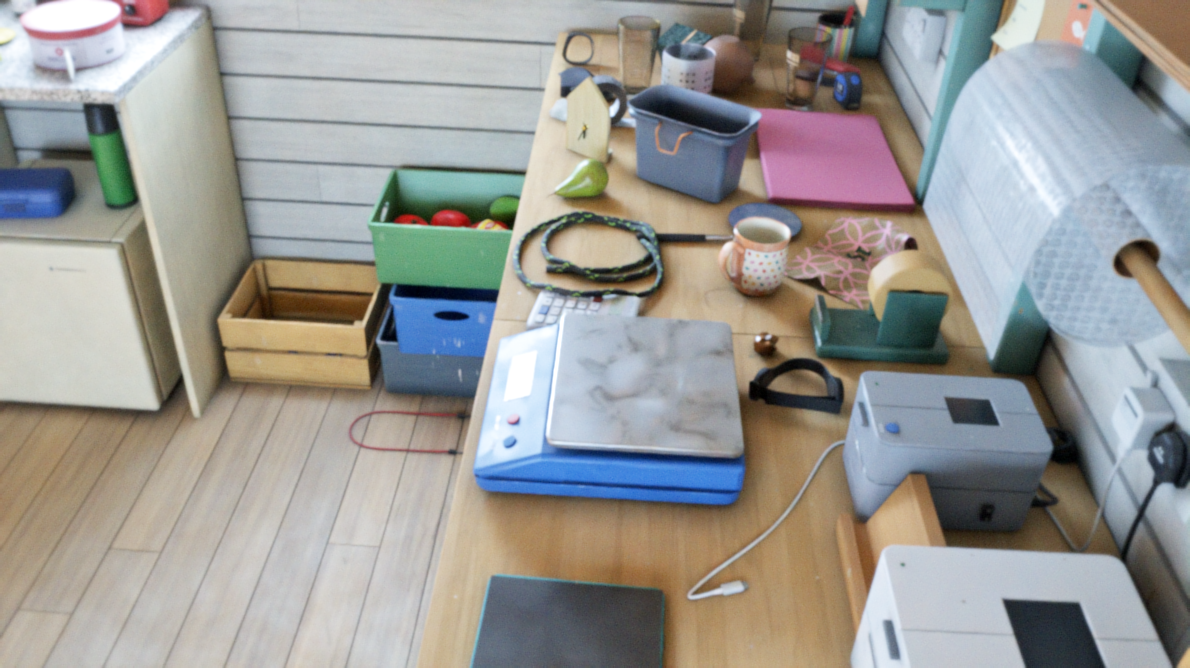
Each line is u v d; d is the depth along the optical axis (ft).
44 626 6.729
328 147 8.870
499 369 4.207
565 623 3.280
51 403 8.587
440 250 8.062
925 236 5.528
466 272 8.176
